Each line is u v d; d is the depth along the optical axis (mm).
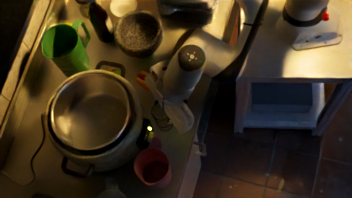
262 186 2195
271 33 1697
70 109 1546
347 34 1636
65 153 1396
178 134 1529
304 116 2107
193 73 1152
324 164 2166
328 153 2179
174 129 1537
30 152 1620
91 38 1718
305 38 1617
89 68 1675
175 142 1522
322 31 1584
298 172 2178
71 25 1543
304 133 2231
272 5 1732
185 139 1519
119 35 1604
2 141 1577
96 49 1698
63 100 1480
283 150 2225
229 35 2260
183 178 1638
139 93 1606
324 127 2078
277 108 2092
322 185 2138
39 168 1593
